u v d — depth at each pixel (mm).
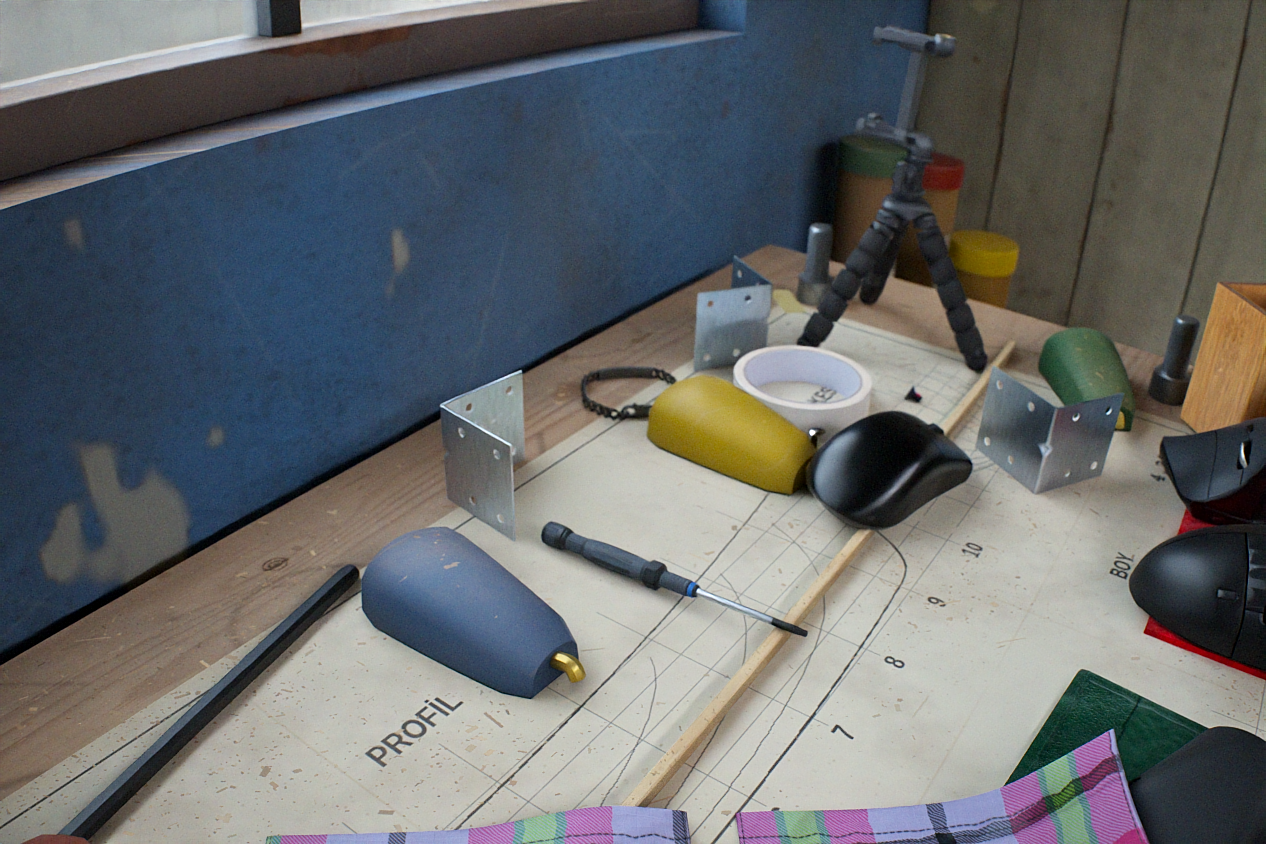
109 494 539
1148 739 421
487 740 418
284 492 655
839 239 1184
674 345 767
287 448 647
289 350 624
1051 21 1252
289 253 600
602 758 412
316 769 396
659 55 857
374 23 689
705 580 520
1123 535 566
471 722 426
